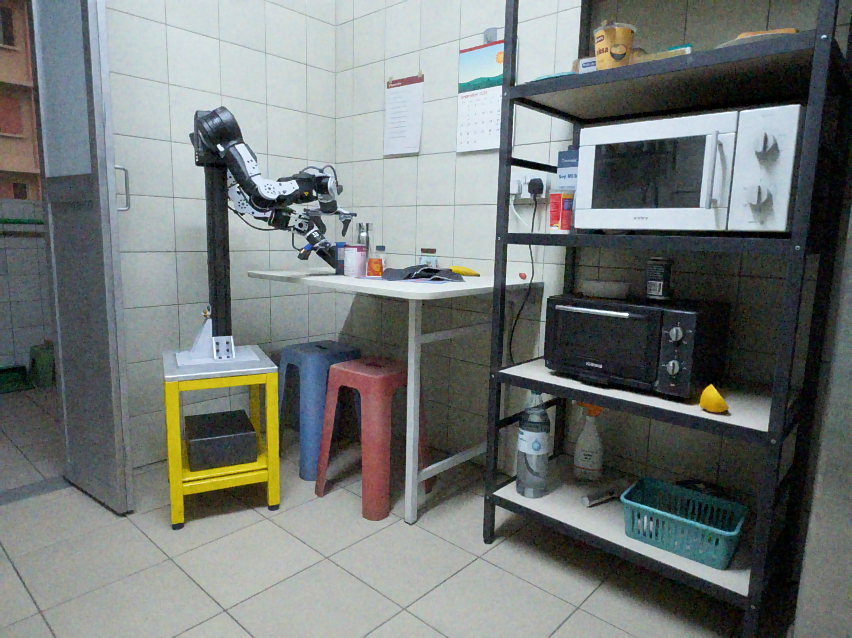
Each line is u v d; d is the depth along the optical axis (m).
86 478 1.821
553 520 1.453
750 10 1.415
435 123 2.148
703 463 1.598
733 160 1.132
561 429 1.862
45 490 1.873
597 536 1.372
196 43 2.041
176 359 1.748
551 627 1.278
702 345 1.276
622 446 1.759
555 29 1.777
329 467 2.107
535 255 1.905
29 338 3.201
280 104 2.325
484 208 2.030
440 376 2.256
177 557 1.513
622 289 1.433
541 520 1.478
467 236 2.095
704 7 1.485
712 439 1.575
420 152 2.214
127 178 1.613
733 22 1.443
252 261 2.316
